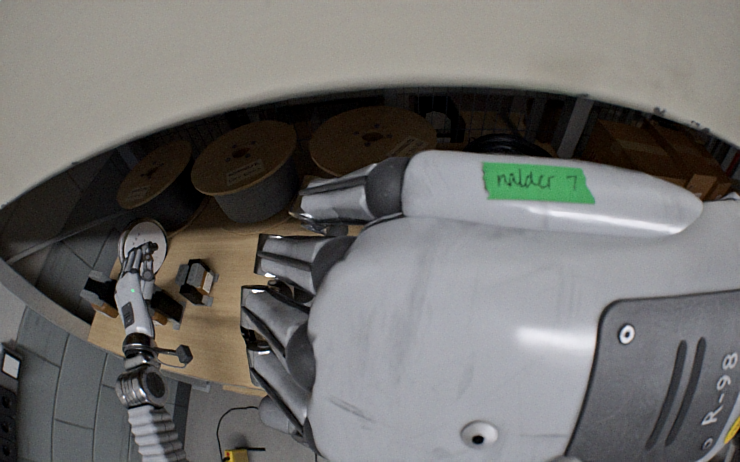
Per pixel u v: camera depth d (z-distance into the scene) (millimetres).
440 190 50
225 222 761
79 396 483
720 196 501
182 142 806
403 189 55
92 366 594
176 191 715
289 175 738
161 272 685
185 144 791
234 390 1020
